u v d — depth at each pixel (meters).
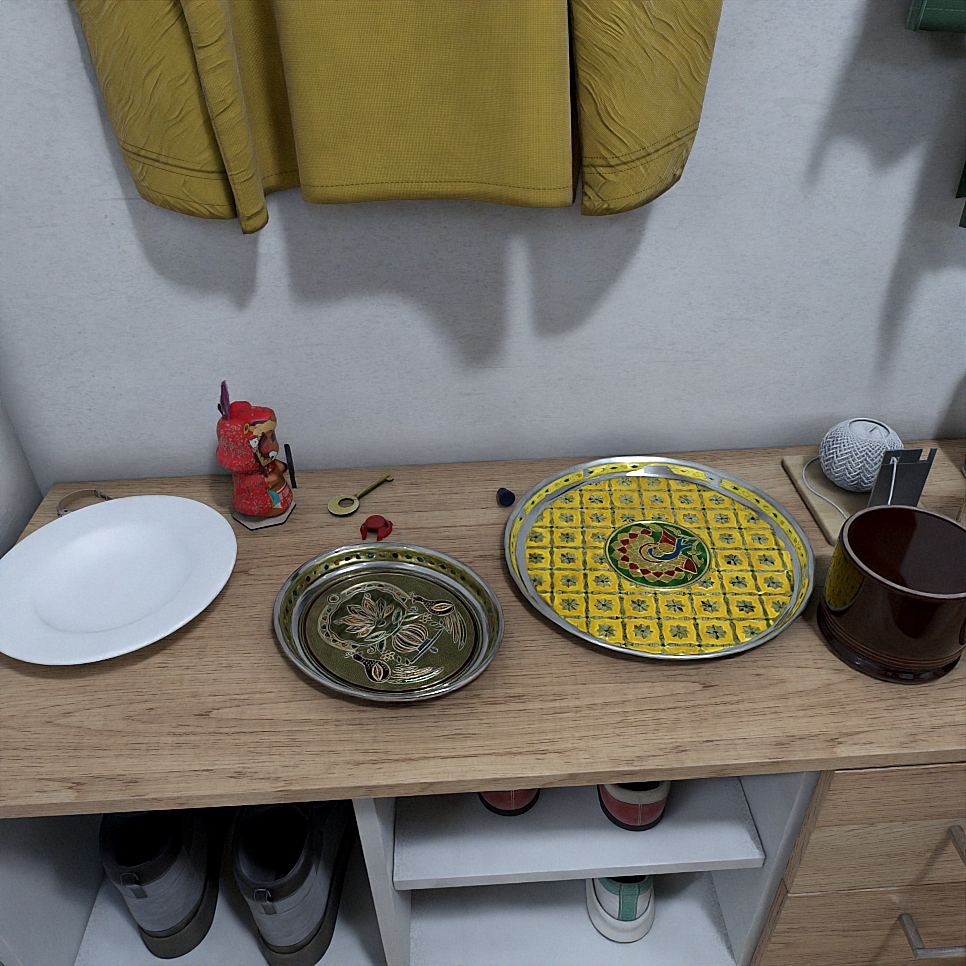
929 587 0.625
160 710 0.672
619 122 0.638
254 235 0.785
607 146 0.650
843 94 0.736
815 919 0.774
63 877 0.879
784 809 0.714
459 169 0.673
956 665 0.679
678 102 0.656
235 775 0.620
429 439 0.932
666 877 0.954
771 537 0.827
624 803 0.768
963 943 0.822
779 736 0.636
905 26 0.640
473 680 0.689
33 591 0.754
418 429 0.924
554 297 0.838
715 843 0.776
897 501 0.800
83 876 0.924
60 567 0.790
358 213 0.778
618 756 0.625
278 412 0.902
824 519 0.831
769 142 0.758
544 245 0.805
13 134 0.721
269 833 0.897
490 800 0.789
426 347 0.864
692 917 0.916
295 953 0.852
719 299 0.848
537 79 0.605
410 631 0.735
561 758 0.625
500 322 0.851
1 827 0.770
